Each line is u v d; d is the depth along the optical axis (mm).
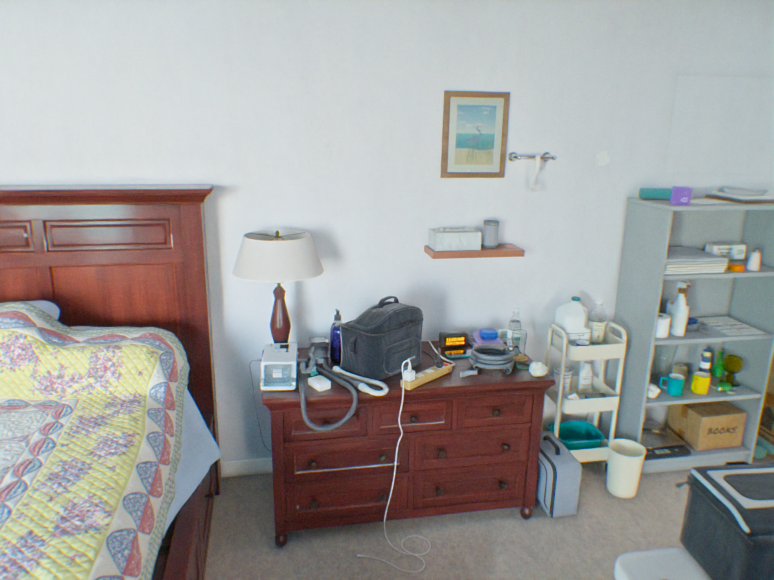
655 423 3510
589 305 3299
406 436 2605
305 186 2845
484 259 3112
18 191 2426
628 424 3219
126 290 2675
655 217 2933
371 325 2527
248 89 2686
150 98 2622
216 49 2620
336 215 2909
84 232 2566
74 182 2655
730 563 1390
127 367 2244
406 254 3027
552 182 3070
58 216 2530
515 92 2912
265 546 2646
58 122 2581
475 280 3134
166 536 2064
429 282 3090
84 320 2676
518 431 2707
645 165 3140
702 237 3282
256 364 3034
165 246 2656
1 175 2594
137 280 2672
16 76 2507
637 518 2875
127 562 1477
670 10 2947
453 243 2904
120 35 2538
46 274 2583
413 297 3095
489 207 3042
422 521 2828
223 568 2513
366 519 2678
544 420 3443
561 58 2910
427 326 3153
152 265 2667
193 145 2706
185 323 2750
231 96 2681
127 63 2570
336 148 2825
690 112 3108
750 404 3305
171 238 2640
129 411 2078
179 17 2561
